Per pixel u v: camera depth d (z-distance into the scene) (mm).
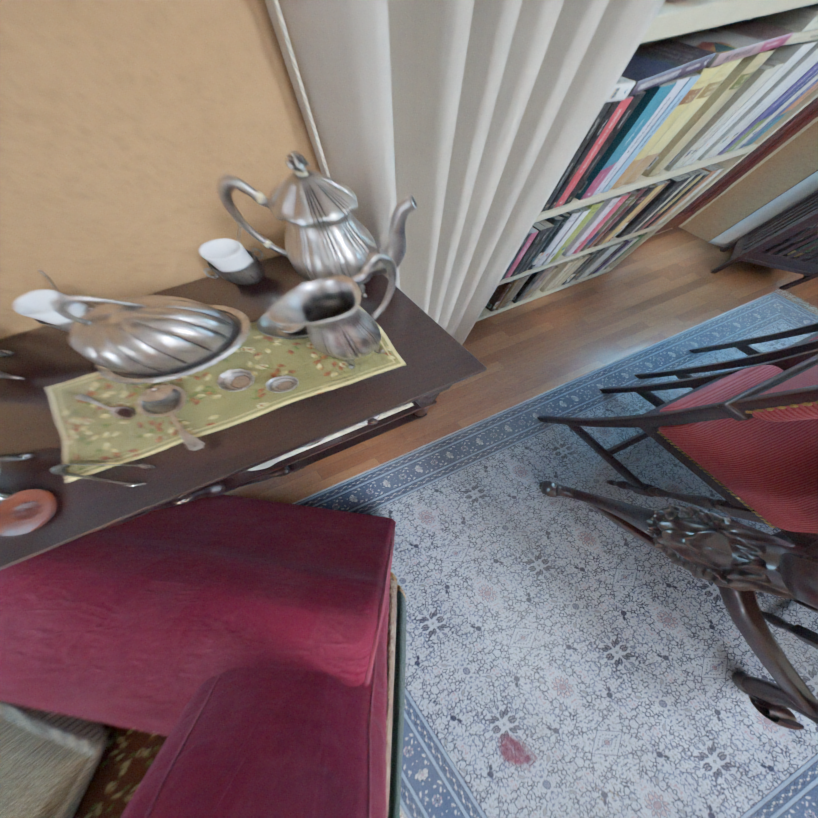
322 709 247
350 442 822
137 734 344
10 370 304
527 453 940
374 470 924
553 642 737
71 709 280
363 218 317
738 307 1181
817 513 434
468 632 748
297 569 417
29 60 169
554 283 1144
